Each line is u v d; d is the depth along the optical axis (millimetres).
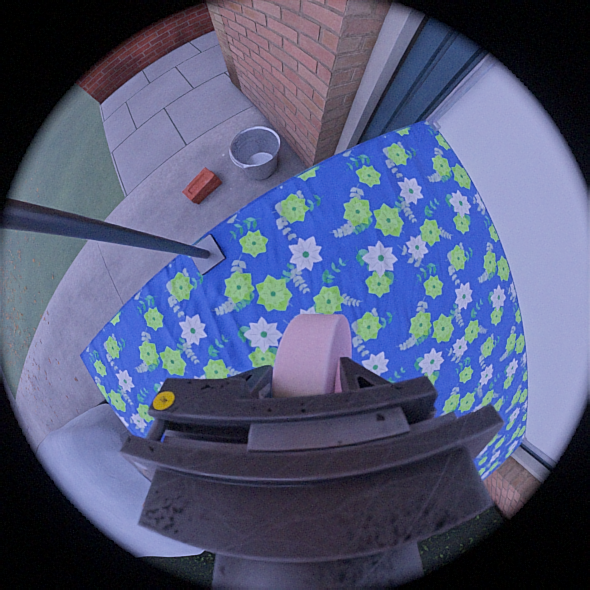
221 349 425
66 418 1380
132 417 436
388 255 418
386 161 400
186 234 1275
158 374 426
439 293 428
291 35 389
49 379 1331
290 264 414
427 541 864
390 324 430
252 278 414
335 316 109
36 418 1382
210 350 424
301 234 410
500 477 682
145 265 1281
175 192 1245
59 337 1296
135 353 420
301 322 107
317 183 401
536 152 185
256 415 51
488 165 328
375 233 413
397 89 501
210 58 1113
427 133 393
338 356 103
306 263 415
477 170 369
